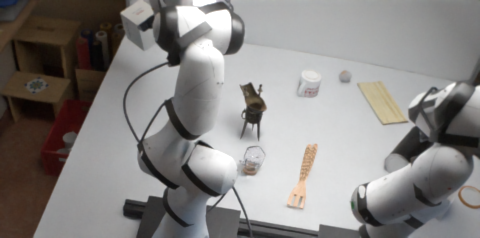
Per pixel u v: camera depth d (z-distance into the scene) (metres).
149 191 1.830
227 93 2.127
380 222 1.334
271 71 2.221
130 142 1.953
